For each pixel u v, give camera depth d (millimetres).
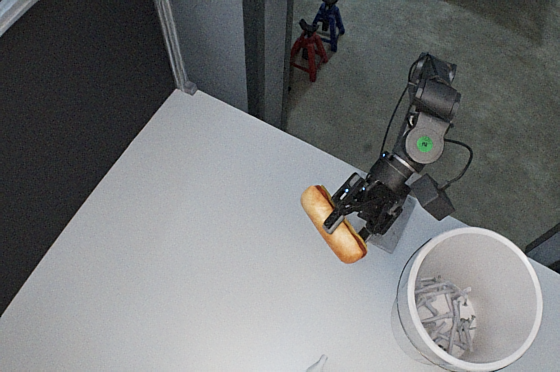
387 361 1020
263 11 1365
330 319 1061
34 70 803
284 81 1909
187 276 1097
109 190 1190
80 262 1102
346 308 1073
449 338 1022
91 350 1010
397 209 801
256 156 1244
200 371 1001
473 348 998
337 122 2328
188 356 1015
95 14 880
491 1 2789
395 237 1139
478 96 2434
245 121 1291
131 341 1024
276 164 1235
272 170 1227
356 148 2265
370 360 1021
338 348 1032
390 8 2707
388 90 2427
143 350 1017
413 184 692
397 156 749
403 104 2390
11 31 709
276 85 1844
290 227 1159
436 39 2608
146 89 1196
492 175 2221
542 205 2155
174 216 1163
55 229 1103
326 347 1033
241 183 1208
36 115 865
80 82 943
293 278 1102
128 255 1115
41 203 1006
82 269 1094
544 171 2240
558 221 2119
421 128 668
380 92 2419
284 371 1007
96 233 1137
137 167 1221
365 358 1023
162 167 1223
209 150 1248
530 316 832
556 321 1060
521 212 2136
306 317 1062
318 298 1082
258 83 1630
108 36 952
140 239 1134
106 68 1001
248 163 1234
